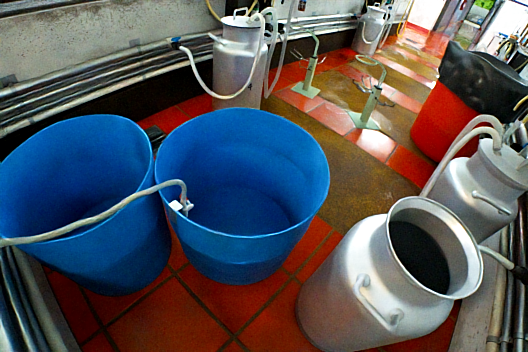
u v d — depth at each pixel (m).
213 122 0.907
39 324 0.472
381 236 0.495
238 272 0.763
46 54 0.926
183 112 1.613
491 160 0.675
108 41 1.114
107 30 1.077
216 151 1.014
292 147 0.936
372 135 1.714
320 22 2.451
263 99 1.834
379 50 3.342
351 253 0.543
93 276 0.604
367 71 2.602
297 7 2.042
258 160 1.069
